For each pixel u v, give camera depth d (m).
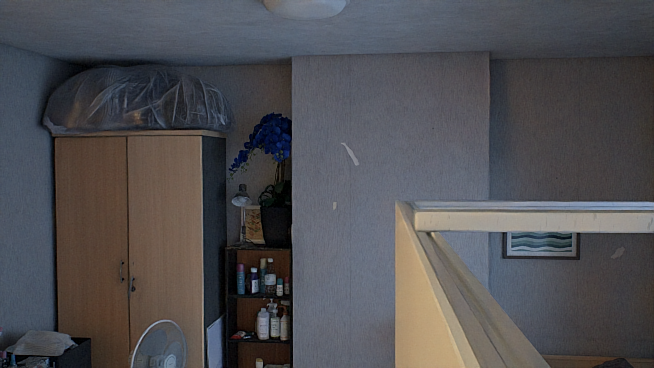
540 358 0.190
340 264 3.824
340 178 3.805
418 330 0.385
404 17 2.798
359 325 3.823
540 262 3.989
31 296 3.655
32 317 3.665
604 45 3.501
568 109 3.934
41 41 3.336
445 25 2.967
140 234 3.773
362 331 3.822
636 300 3.923
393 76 3.743
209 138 3.854
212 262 3.918
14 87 3.494
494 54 3.791
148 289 3.779
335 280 3.832
